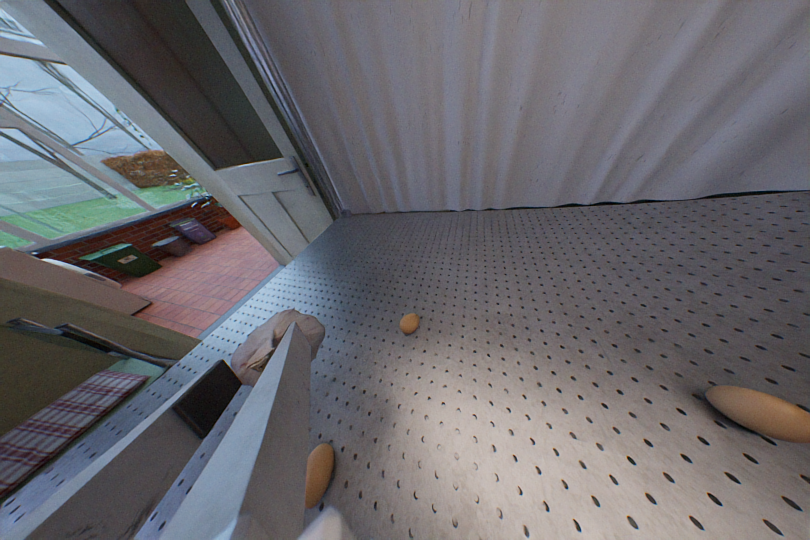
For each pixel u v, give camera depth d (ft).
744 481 0.757
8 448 2.628
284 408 0.220
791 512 0.722
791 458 0.786
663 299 1.205
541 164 1.950
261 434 0.173
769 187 1.712
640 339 1.070
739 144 1.556
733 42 1.343
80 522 0.211
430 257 1.936
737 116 1.499
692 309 1.145
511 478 0.800
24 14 3.535
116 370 3.246
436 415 0.979
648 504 0.734
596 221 1.837
